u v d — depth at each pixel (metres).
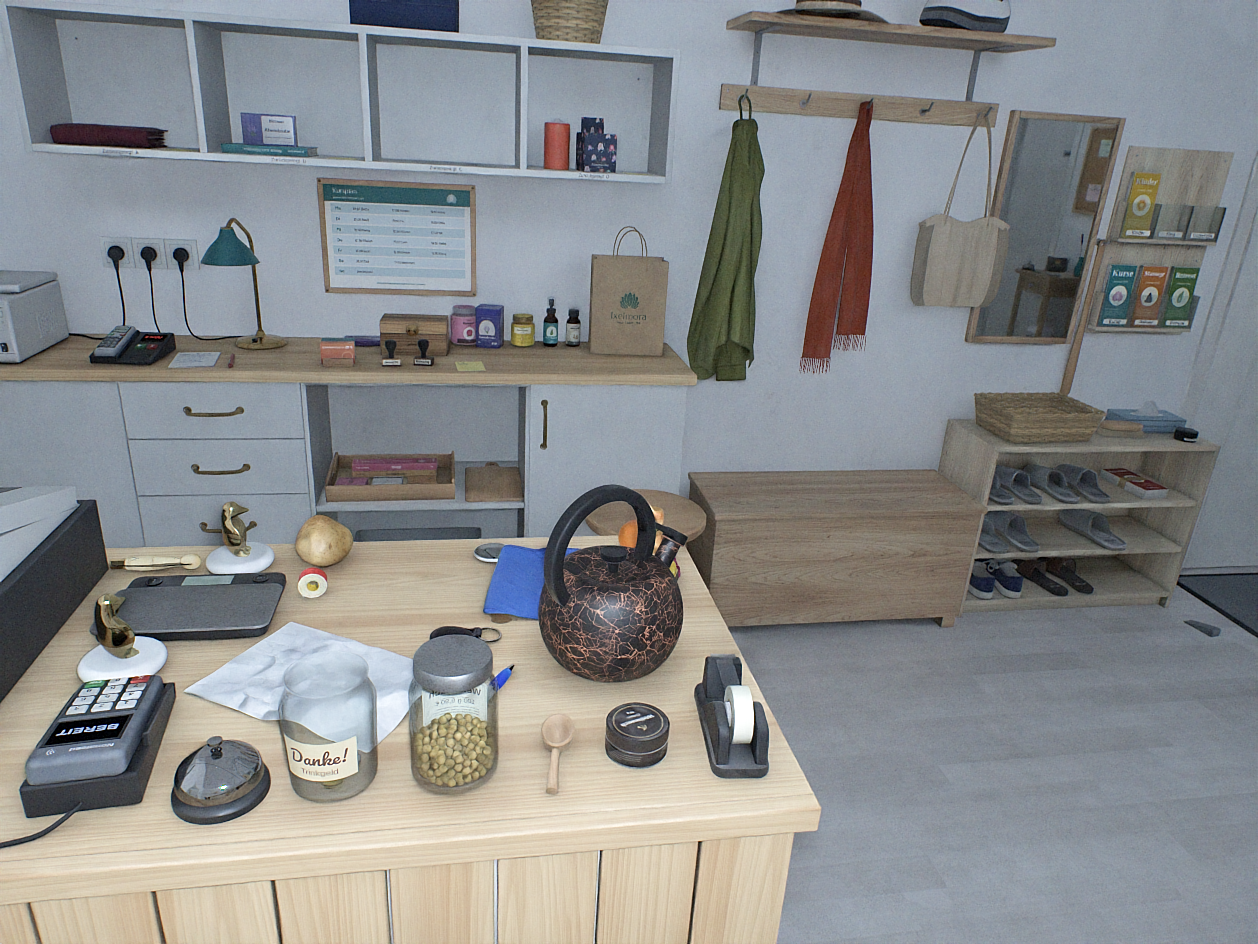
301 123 2.386
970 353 3.017
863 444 3.078
